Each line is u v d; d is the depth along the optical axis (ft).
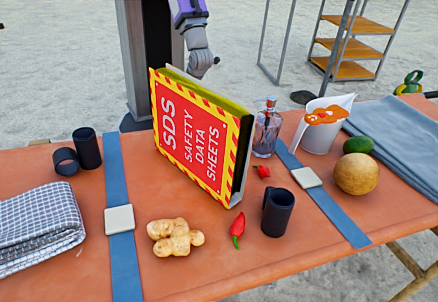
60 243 1.866
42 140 2.997
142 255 1.934
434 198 2.490
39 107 6.536
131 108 5.052
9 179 2.404
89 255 1.913
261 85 8.186
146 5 3.914
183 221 2.043
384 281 3.709
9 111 6.328
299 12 16.150
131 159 2.705
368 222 2.267
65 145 2.789
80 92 7.214
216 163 2.153
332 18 8.662
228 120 1.859
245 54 10.133
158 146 2.778
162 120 2.516
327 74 6.771
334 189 2.560
